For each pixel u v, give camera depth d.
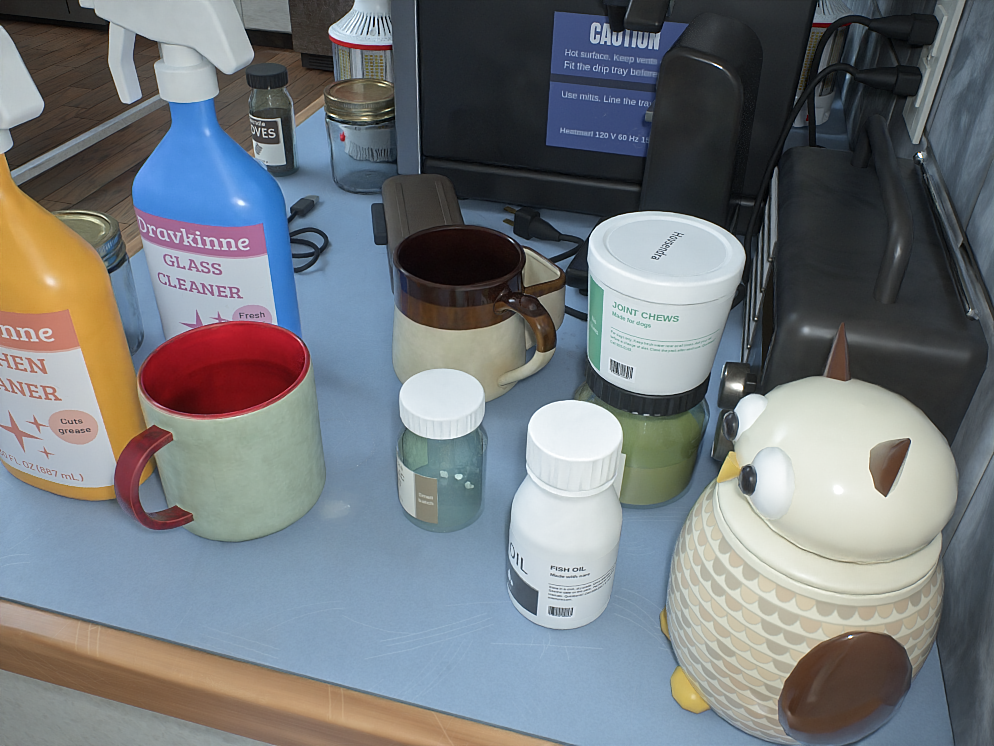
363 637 0.445
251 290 0.564
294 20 3.899
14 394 0.472
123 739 0.544
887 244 0.431
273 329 0.502
